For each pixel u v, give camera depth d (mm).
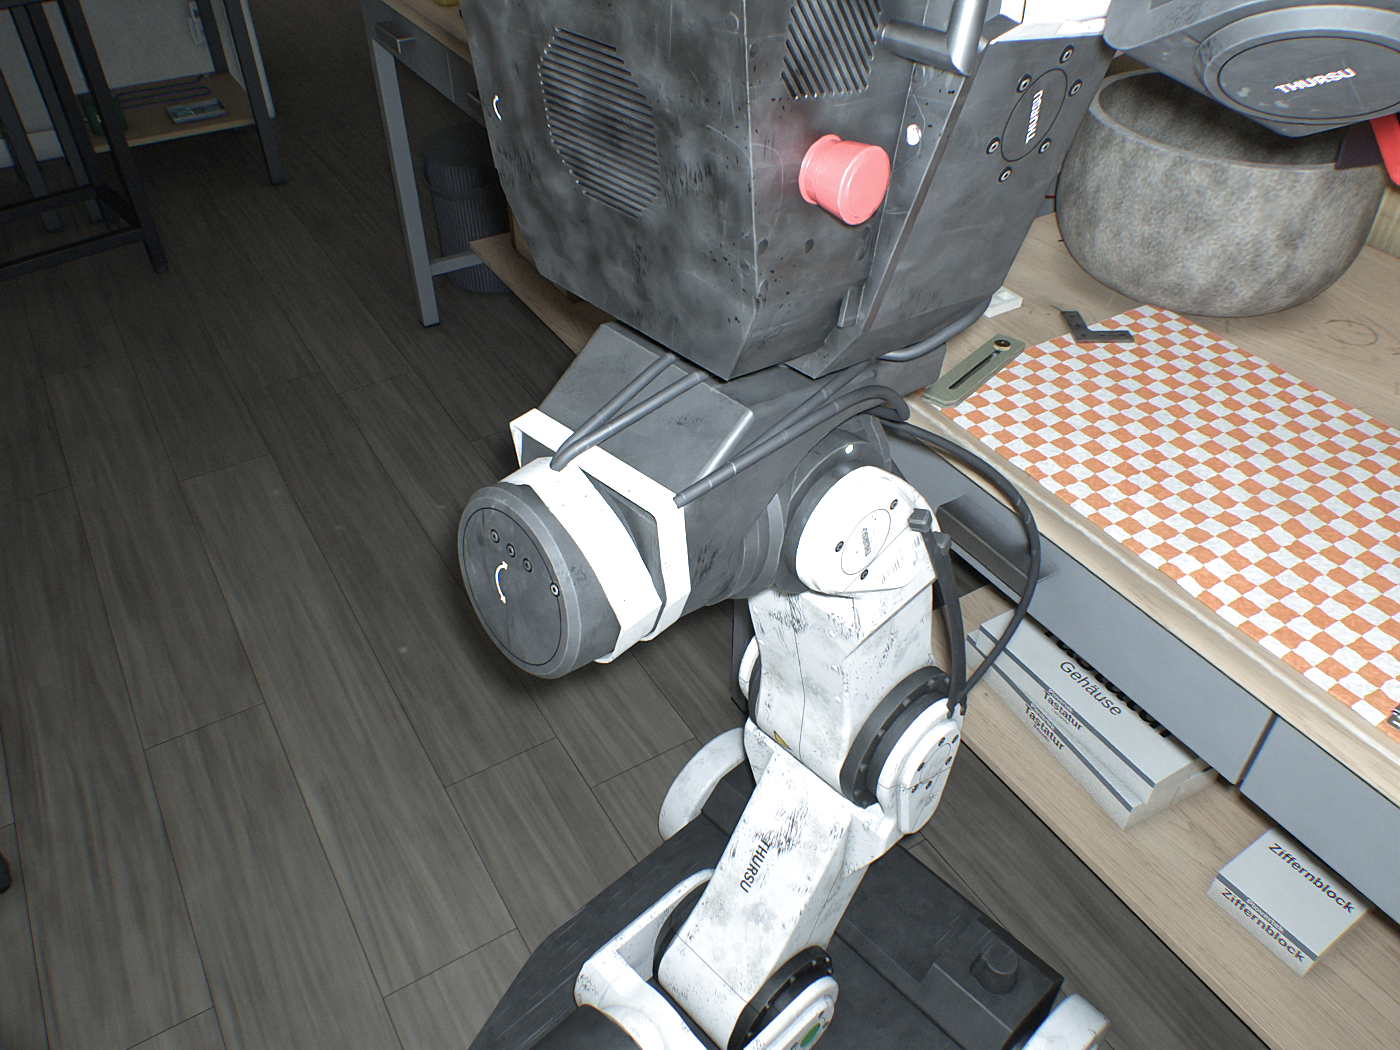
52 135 3525
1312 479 934
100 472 2259
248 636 1898
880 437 721
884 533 687
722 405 574
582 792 1648
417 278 2627
